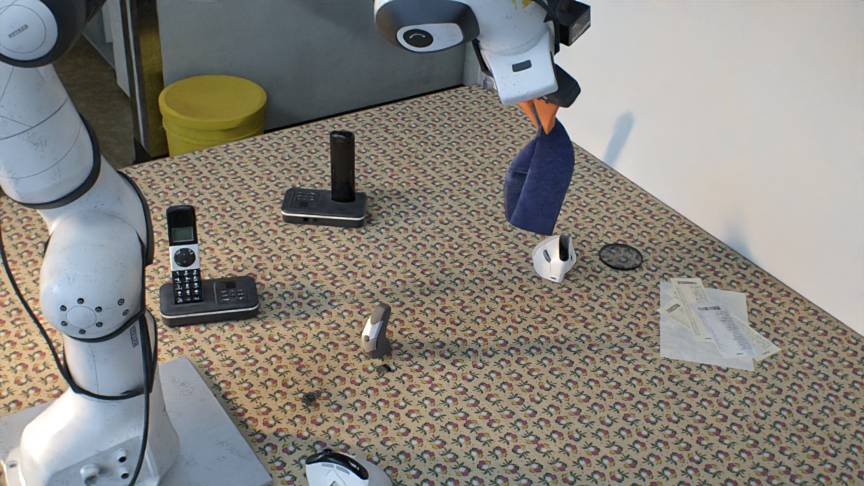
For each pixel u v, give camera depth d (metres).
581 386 1.630
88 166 1.173
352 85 3.666
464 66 3.908
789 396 1.641
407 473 1.458
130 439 1.354
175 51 3.224
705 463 1.510
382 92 3.756
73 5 1.007
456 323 1.741
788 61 1.756
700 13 1.888
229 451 1.460
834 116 1.709
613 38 2.095
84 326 1.167
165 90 3.173
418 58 3.770
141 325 1.233
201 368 1.611
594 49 2.151
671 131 2.030
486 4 1.088
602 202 2.087
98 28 3.903
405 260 1.881
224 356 1.637
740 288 1.873
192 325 1.694
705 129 1.954
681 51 1.952
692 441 1.545
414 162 2.173
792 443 1.555
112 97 3.903
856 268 1.753
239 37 3.323
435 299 1.791
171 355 1.631
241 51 3.352
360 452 1.486
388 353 1.667
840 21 1.652
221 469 1.432
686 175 2.028
